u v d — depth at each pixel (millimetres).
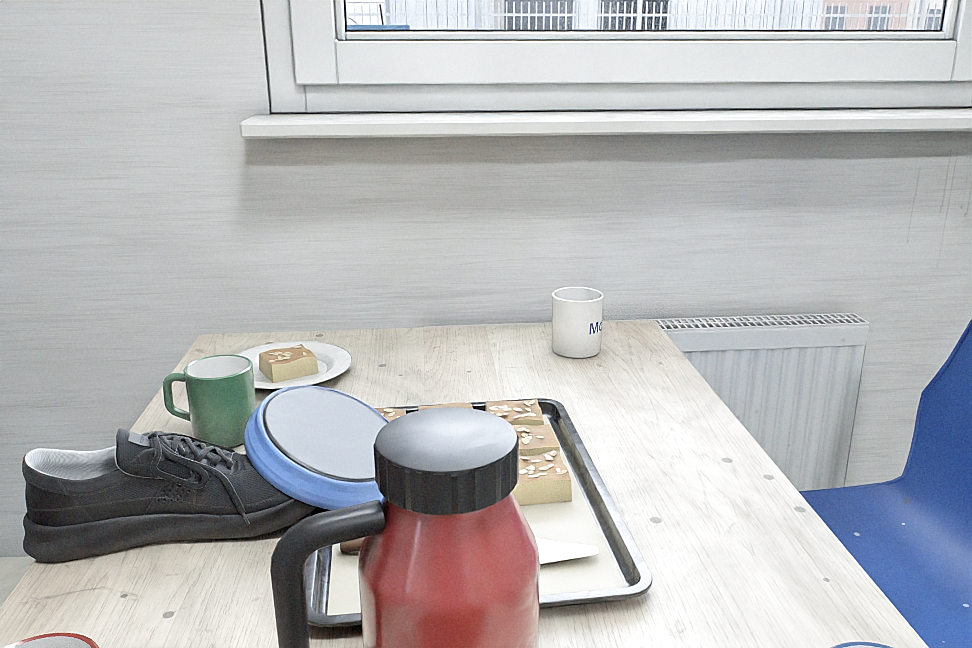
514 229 1602
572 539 837
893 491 1441
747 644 697
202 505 832
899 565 1304
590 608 741
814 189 1632
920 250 1695
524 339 1400
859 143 1610
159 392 1192
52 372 1608
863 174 1631
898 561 1314
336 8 1448
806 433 1702
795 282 1693
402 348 1360
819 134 1597
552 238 1615
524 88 1525
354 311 1625
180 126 1483
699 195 1614
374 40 1473
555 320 1315
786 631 712
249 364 1038
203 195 1526
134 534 822
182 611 738
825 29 1554
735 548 828
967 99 1609
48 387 1617
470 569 513
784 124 1455
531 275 1635
